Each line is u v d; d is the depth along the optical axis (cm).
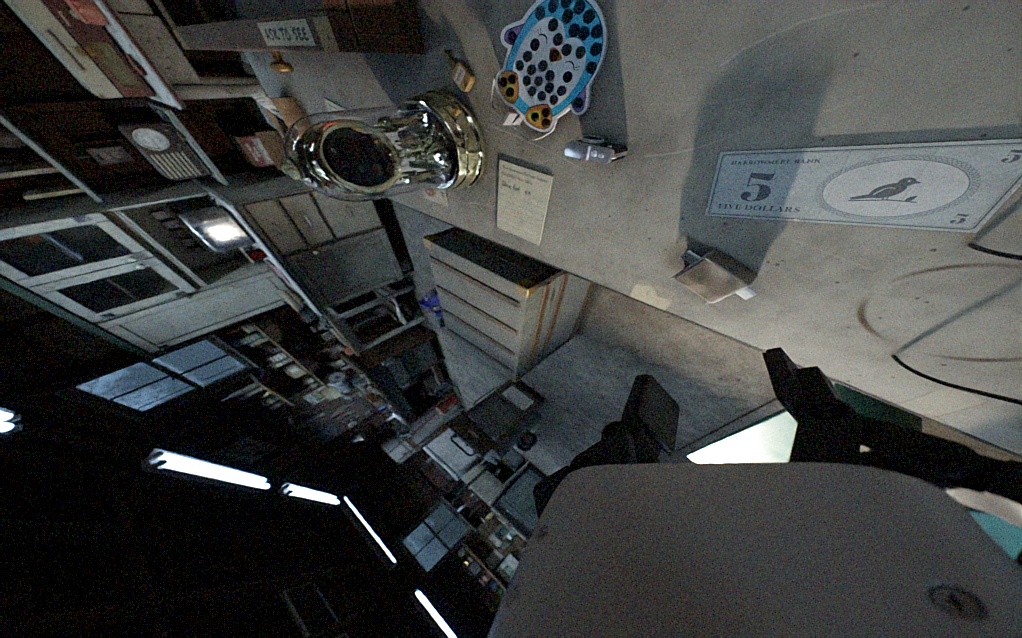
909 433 8.2
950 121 17.9
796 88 20.8
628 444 12.5
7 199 143.8
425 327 370.9
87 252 171.3
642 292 40.1
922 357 26.0
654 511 8.2
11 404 188.1
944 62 16.9
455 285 126.0
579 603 6.9
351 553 433.5
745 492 7.6
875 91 18.9
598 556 7.8
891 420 48.8
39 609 234.5
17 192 150.5
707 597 5.9
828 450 8.3
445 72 37.1
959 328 23.4
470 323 142.3
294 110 65.0
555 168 36.3
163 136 149.4
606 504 9.3
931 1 16.0
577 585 7.3
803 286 28.1
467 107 38.2
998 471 6.7
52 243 145.2
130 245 160.1
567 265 45.6
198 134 172.9
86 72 114.8
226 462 342.8
